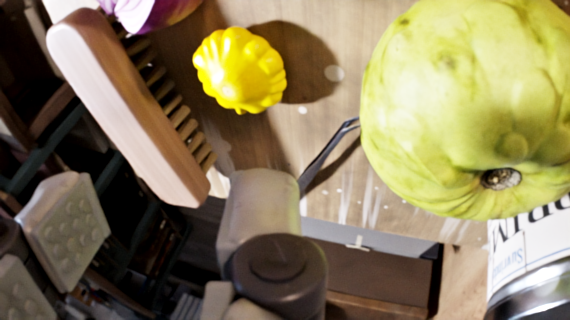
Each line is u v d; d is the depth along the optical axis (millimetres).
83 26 148
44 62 1336
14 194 1181
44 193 58
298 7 150
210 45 163
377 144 104
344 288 914
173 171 221
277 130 223
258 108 184
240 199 55
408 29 89
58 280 55
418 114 85
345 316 991
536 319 107
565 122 65
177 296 3694
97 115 200
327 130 208
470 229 234
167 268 2576
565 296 89
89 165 2252
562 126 65
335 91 183
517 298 115
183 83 217
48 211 54
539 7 65
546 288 101
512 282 125
